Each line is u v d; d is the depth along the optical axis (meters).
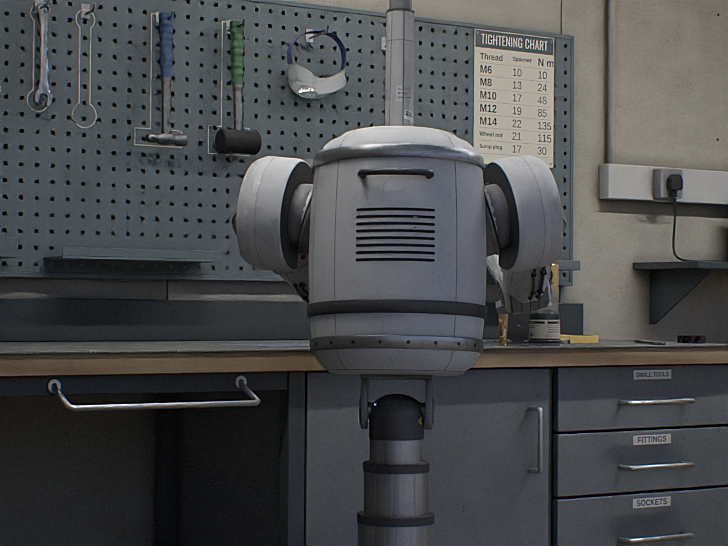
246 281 4.062
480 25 4.419
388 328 2.786
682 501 3.936
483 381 3.621
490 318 4.439
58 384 3.088
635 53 4.759
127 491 3.883
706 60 4.911
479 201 2.896
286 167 2.974
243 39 3.973
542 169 2.956
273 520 3.481
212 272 3.978
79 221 3.794
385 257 2.792
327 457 3.402
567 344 3.897
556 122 4.559
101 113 3.826
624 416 3.840
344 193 2.837
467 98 4.395
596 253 4.671
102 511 3.849
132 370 3.139
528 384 3.688
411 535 2.900
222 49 3.999
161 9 3.912
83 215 3.831
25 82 3.727
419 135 2.842
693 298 4.872
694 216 4.877
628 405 3.807
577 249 4.634
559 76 4.567
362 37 4.218
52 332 3.764
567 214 4.577
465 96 4.392
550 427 3.746
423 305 2.787
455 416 3.579
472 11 4.445
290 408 3.356
